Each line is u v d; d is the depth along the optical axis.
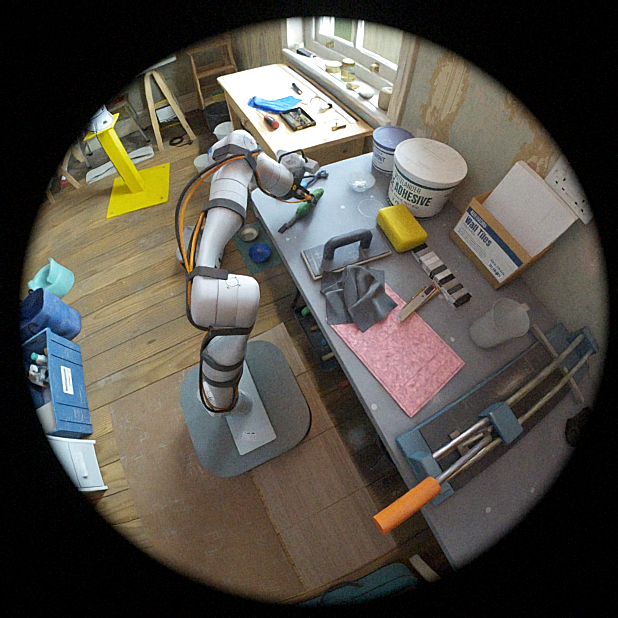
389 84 0.960
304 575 0.967
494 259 0.644
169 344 1.416
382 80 0.980
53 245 1.740
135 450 1.176
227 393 0.622
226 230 0.441
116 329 1.450
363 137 1.046
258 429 0.957
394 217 0.722
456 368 0.589
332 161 1.100
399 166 0.671
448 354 0.603
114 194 1.934
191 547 1.002
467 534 0.445
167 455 1.174
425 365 0.592
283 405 1.004
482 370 0.591
